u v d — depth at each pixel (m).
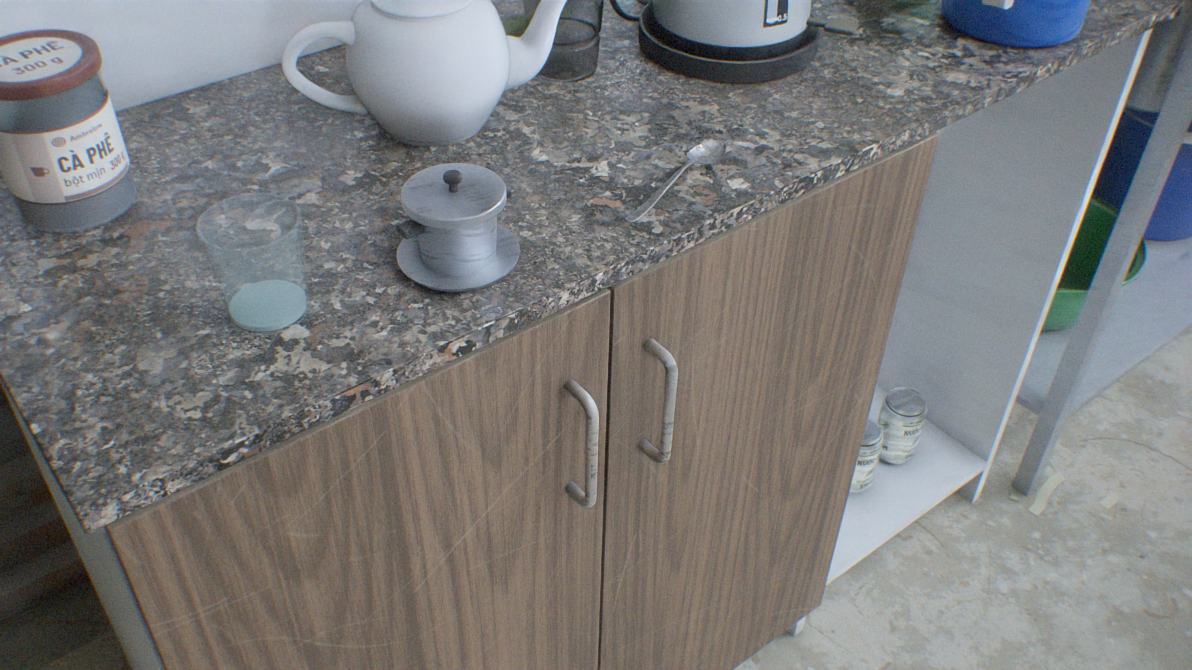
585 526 1.000
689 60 1.042
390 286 0.800
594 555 1.039
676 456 1.038
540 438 0.883
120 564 0.695
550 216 0.872
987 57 1.098
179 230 0.849
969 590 1.636
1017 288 1.523
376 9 0.891
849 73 1.067
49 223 0.840
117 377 0.722
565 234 0.853
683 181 0.914
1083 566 1.673
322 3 1.058
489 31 0.902
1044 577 1.656
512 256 0.815
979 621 1.594
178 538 0.693
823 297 1.054
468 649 0.985
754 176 0.922
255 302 0.783
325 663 0.861
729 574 1.260
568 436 0.906
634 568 1.105
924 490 1.655
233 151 0.939
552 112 0.999
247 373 0.726
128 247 0.831
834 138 0.972
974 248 1.555
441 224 0.758
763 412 1.102
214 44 1.011
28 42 0.817
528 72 0.961
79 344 0.746
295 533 0.759
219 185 0.898
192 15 0.984
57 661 1.389
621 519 1.035
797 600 1.443
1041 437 1.703
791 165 0.936
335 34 0.896
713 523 1.164
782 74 1.052
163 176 0.907
